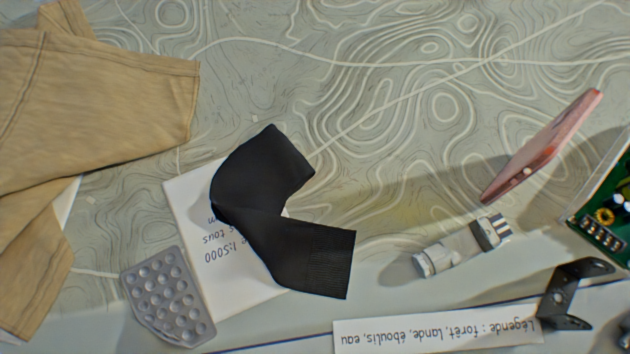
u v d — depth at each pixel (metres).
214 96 0.529
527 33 0.545
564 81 0.528
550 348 0.450
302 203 0.494
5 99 0.504
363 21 0.553
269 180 0.494
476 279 0.469
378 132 0.514
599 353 0.448
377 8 0.558
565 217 0.468
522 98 0.523
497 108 0.520
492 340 0.452
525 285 0.467
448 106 0.521
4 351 0.457
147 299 0.467
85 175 0.506
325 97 0.527
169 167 0.507
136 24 0.557
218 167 0.502
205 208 0.493
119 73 0.524
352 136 0.513
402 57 0.539
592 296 0.463
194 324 0.459
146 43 0.550
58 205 0.497
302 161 0.491
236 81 0.534
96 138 0.489
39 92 0.512
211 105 0.526
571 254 0.474
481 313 0.459
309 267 0.471
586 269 0.440
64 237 0.478
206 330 0.455
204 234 0.486
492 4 0.557
